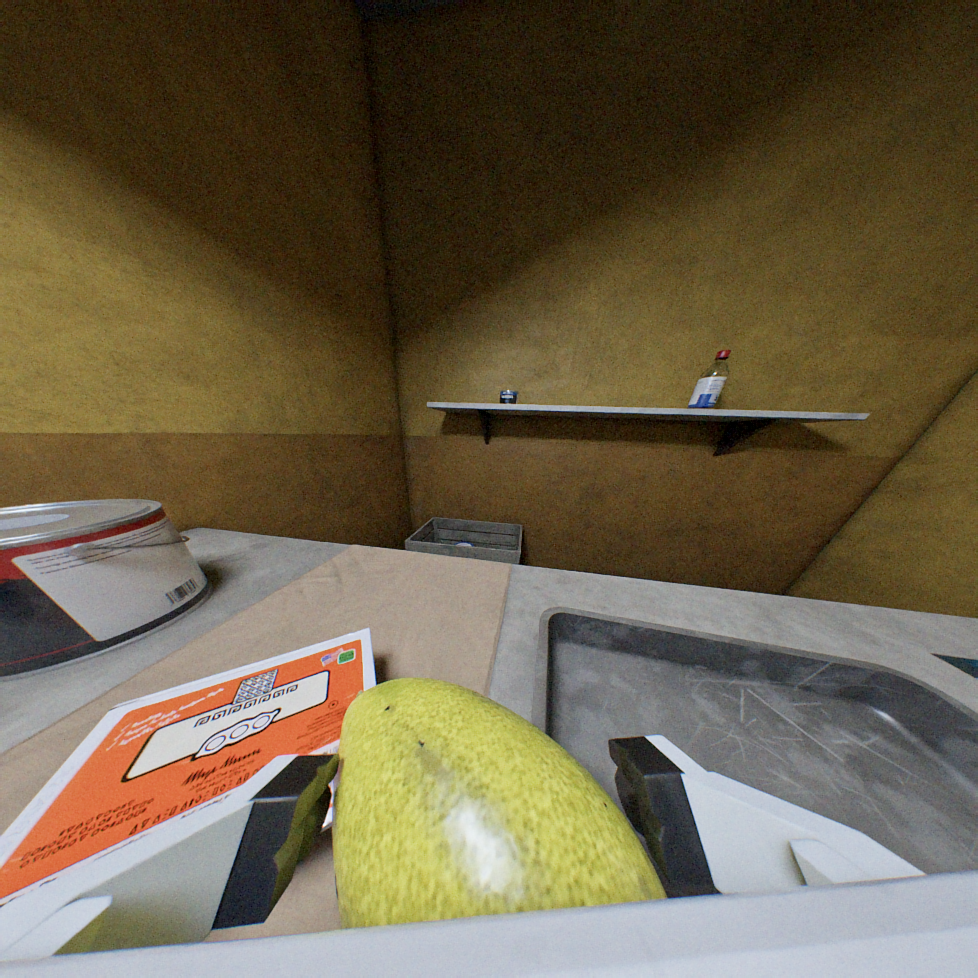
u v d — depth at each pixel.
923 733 0.176
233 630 0.251
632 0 0.611
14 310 0.300
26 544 0.176
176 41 0.388
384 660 0.225
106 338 0.365
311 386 0.700
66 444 0.347
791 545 1.149
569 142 0.726
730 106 0.655
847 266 0.745
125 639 0.228
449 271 0.904
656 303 0.852
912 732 0.180
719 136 0.679
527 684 0.210
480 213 0.823
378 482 1.079
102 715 0.174
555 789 0.050
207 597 0.294
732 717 0.189
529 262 0.858
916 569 0.858
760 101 0.644
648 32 0.626
